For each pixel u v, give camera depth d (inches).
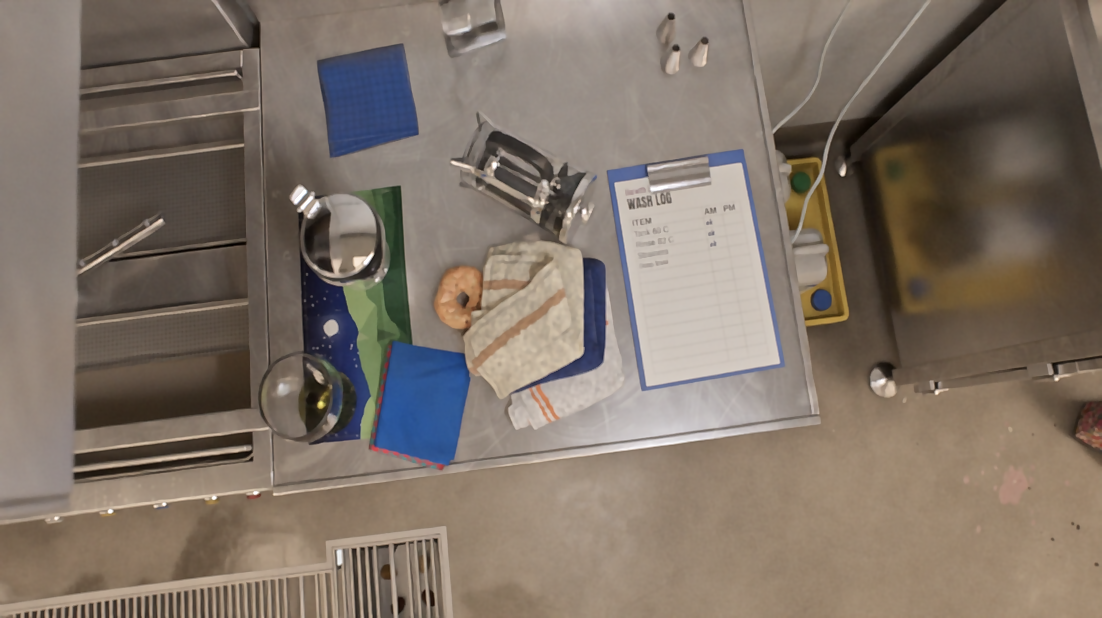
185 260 47.87
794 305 43.03
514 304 40.64
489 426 42.10
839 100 72.96
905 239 69.26
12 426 21.27
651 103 45.68
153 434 42.09
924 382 68.66
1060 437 76.45
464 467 41.38
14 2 23.23
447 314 42.22
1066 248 49.02
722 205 44.26
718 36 46.51
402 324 43.17
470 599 73.81
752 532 74.86
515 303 40.66
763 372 42.58
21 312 22.12
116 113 45.76
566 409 41.27
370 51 45.69
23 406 21.80
